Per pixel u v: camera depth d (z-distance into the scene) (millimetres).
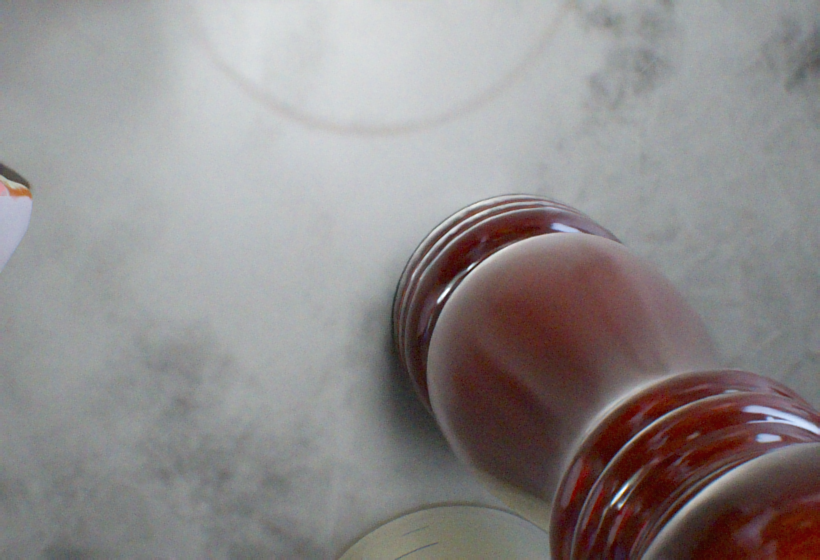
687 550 166
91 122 272
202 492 297
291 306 290
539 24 285
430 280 278
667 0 289
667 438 192
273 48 275
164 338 287
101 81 270
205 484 297
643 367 219
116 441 290
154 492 295
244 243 285
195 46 272
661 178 300
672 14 290
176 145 276
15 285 277
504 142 290
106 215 277
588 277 246
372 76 281
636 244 303
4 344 280
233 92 276
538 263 253
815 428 196
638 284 245
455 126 287
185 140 277
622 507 192
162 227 280
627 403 202
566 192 296
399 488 307
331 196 286
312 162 283
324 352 295
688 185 301
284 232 286
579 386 223
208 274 285
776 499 164
